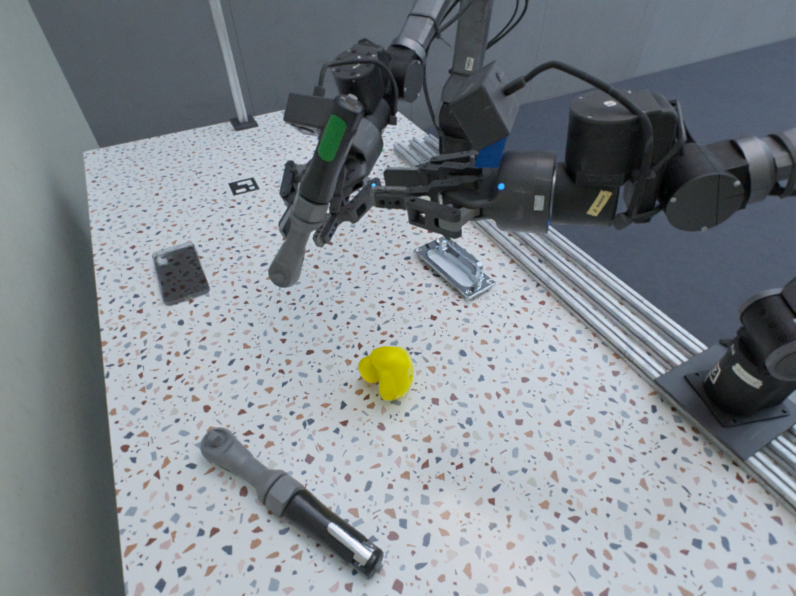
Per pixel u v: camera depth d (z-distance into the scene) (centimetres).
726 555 48.2
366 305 74.3
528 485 53.5
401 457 55.9
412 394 62.3
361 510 51.5
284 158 108.9
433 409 60.7
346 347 68.1
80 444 71.6
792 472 53.9
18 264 73.7
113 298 75.6
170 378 64.3
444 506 51.8
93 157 109.5
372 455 56.1
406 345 68.4
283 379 64.1
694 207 37.5
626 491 52.9
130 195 97.7
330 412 60.4
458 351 67.5
